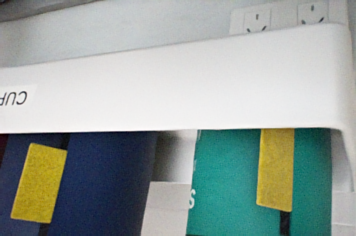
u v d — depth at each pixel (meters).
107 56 0.189
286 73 0.141
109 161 0.231
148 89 0.169
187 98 0.158
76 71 0.196
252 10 0.382
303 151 0.182
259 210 0.172
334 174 0.252
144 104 0.167
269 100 0.140
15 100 0.210
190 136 0.311
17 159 0.231
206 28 0.444
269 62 0.146
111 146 0.234
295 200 0.172
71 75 0.196
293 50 0.143
